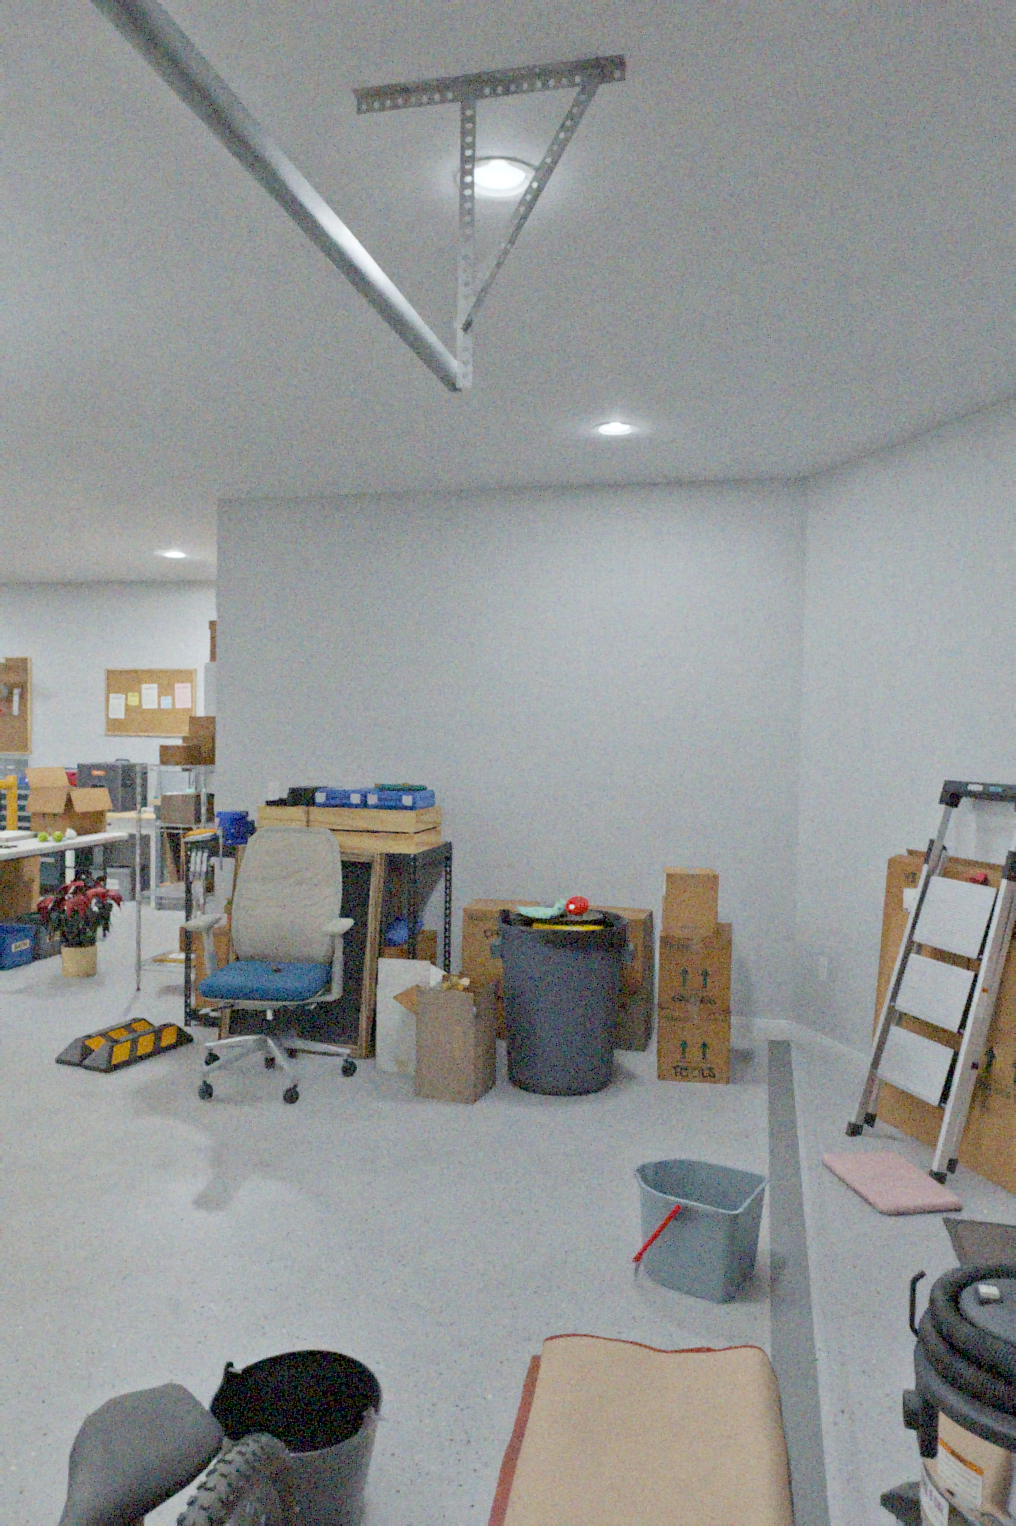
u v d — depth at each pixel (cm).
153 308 326.2
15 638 985.5
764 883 536.9
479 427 448.9
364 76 208.0
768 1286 297.9
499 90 211.8
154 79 210.1
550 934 440.7
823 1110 438.1
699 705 541.6
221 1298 286.8
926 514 443.2
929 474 441.5
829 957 506.5
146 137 231.0
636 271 294.1
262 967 470.5
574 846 559.1
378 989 477.2
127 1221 330.2
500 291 309.1
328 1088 454.5
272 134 229.0
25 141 233.4
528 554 559.8
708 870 479.2
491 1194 353.7
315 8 188.5
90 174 247.0
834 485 504.6
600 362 367.2
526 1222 334.1
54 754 979.8
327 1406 222.6
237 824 538.9
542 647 559.6
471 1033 437.0
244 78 209.3
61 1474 218.7
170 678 948.0
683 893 467.3
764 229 268.3
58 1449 226.2
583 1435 225.1
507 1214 339.3
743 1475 207.7
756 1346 249.3
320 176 246.1
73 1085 452.8
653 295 310.0
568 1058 447.3
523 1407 241.0
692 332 338.2
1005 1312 177.3
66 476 551.6
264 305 322.4
